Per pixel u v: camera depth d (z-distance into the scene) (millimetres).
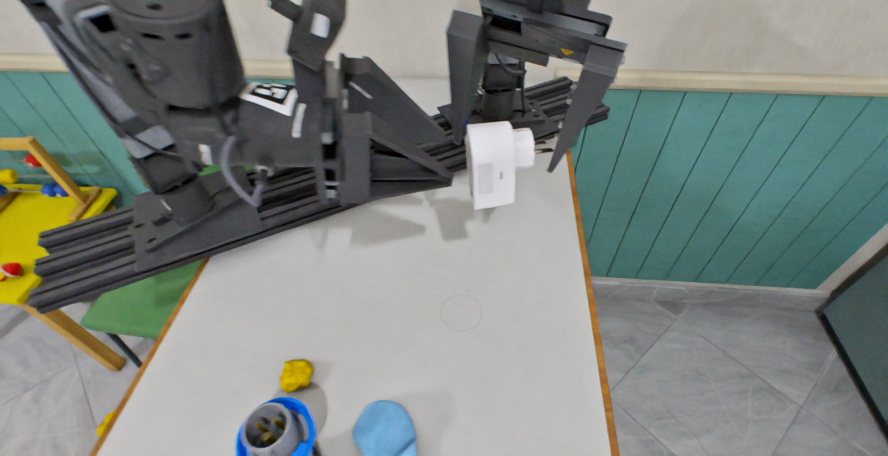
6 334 1672
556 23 315
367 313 636
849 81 1009
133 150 574
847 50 974
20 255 1276
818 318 1663
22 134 1362
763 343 1597
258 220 715
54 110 1280
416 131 390
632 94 1089
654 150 1207
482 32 341
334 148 344
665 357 1567
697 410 1441
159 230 689
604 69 312
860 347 1453
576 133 346
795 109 1081
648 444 1374
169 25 233
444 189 812
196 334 618
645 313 1689
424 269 688
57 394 1511
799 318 1664
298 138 314
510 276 676
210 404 551
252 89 310
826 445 1364
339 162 314
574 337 605
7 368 1579
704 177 1261
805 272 1534
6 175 1304
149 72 257
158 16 232
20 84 1222
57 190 1344
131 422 537
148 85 270
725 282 1616
